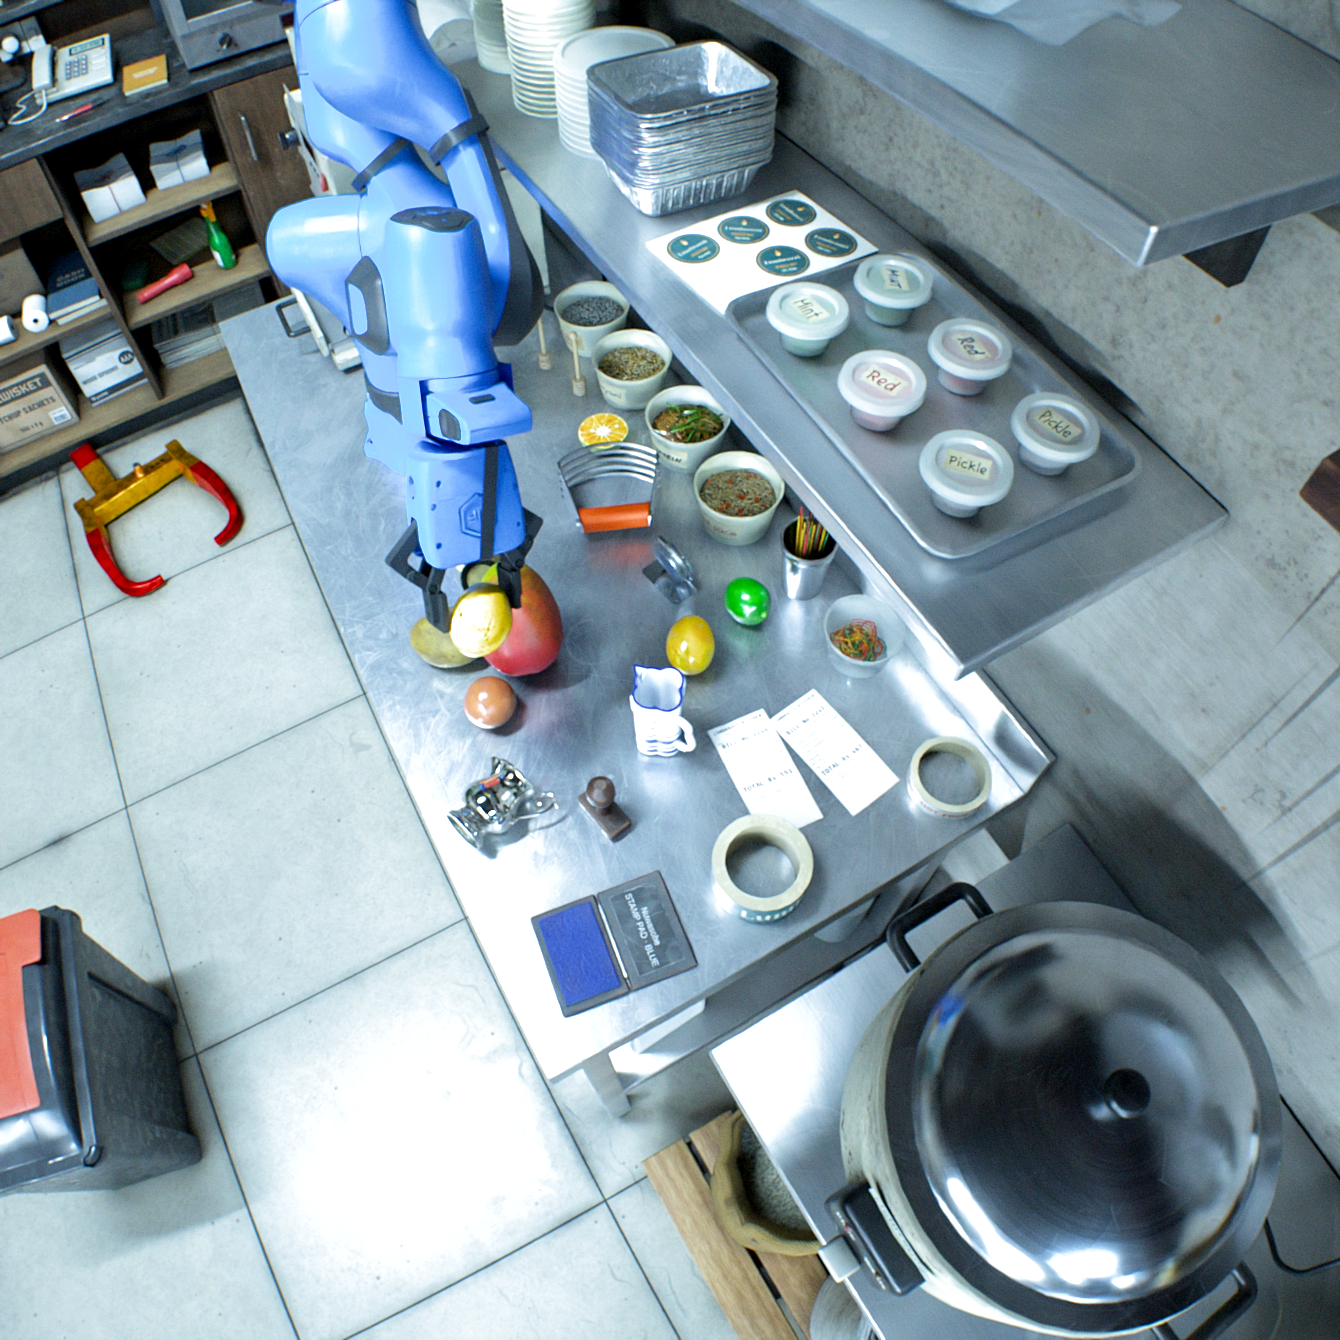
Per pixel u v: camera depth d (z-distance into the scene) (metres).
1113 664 0.829
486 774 1.044
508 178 1.286
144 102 1.863
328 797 1.959
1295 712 0.656
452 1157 1.585
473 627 0.840
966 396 0.693
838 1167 0.812
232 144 2.057
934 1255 0.600
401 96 0.743
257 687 2.104
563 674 1.114
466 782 1.038
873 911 1.480
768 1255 1.428
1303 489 0.334
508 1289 1.469
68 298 2.218
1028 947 0.687
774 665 1.122
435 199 0.988
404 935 1.804
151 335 2.659
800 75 0.842
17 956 1.260
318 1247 1.493
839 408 0.683
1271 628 0.647
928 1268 0.627
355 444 1.321
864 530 0.622
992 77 0.372
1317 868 0.692
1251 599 0.654
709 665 1.122
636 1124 1.623
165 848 1.889
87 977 1.343
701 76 0.814
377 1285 1.464
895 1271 0.651
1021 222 0.694
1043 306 0.716
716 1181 1.370
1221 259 0.508
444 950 1.789
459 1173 1.571
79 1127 1.186
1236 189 0.329
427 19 1.130
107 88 1.920
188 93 1.903
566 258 1.562
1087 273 0.660
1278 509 0.599
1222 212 0.324
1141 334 0.641
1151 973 0.667
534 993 0.916
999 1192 0.588
